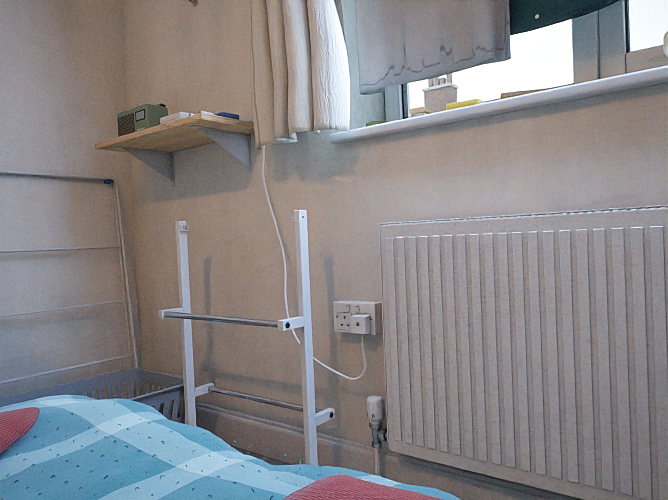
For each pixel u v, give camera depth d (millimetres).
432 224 1305
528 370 1173
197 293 2011
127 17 2226
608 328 1068
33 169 1960
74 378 2059
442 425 1306
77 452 378
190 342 1790
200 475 337
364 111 1623
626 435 1054
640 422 1037
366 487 270
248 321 1463
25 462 369
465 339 1259
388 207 1465
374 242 1499
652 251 1012
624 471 1059
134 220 2259
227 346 1916
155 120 1881
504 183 1261
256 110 1572
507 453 1207
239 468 342
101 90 2170
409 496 259
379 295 1496
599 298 1073
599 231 1068
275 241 1742
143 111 1864
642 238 1022
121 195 2227
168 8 2048
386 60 1470
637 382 1038
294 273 1696
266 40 1551
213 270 1947
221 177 1897
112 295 2187
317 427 1663
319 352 1644
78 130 2093
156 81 2117
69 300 2051
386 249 1386
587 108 1142
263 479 322
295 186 1677
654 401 1025
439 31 1377
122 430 406
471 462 1267
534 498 1234
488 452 1240
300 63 1431
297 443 1699
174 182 2068
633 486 1054
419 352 1338
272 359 1775
